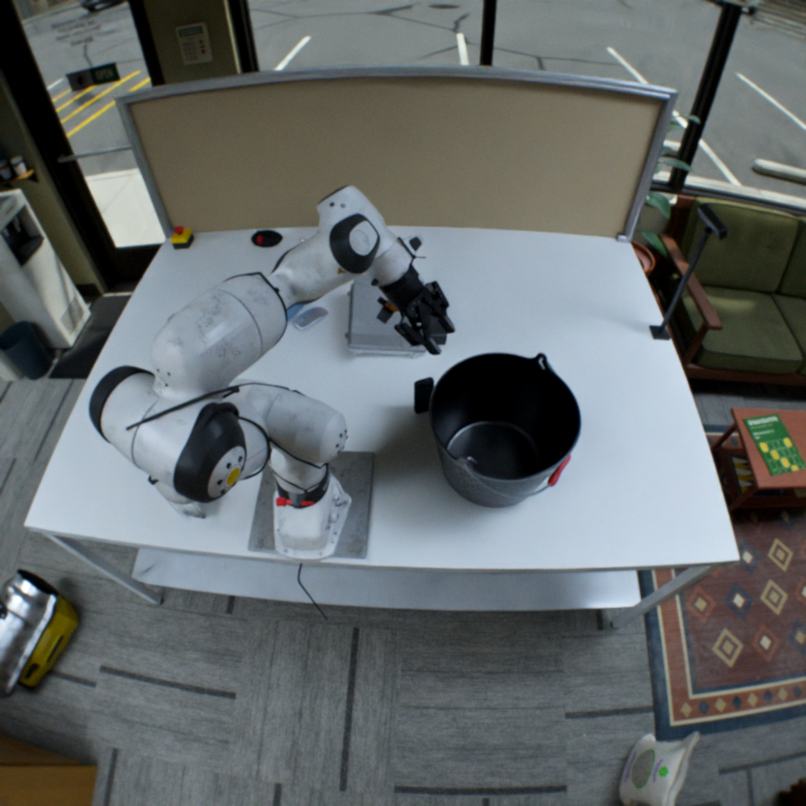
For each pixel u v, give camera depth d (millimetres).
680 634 1692
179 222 1819
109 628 1733
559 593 1611
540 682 1632
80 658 1649
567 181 1621
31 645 1450
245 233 1836
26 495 2082
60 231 2525
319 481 1016
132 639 1713
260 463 749
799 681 1517
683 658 1635
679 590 1288
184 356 500
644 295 1597
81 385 2494
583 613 1777
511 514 1142
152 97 1356
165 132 1494
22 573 1551
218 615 1790
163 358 504
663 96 1288
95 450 1257
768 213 1966
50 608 1517
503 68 1302
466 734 1534
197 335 509
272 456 958
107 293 2962
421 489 1186
